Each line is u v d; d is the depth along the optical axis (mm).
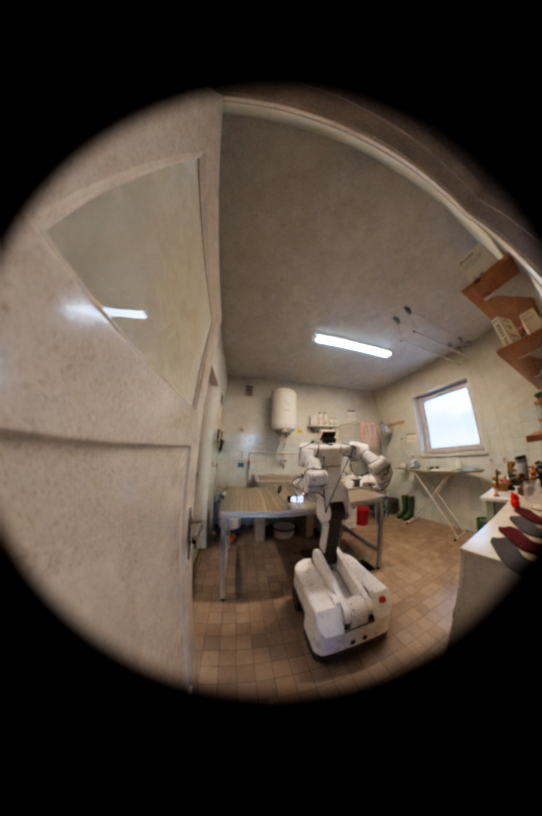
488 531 329
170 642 197
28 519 54
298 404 3127
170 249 242
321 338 1799
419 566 975
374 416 3401
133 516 203
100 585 100
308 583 751
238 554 1481
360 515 2139
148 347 253
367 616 491
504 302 386
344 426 3169
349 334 1807
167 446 347
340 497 1027
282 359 2442
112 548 140
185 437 470
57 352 84
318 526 2049
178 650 216
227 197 646
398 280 1066
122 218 116
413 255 844
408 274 994
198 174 219
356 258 968
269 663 386
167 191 165
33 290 54
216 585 979
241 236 876
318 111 144
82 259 92
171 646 193
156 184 137
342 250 929
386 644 398
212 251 448
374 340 1863
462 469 1419
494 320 341
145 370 230
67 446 102
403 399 2774
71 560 78
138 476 232
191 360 514
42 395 74
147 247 180
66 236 68
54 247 60
